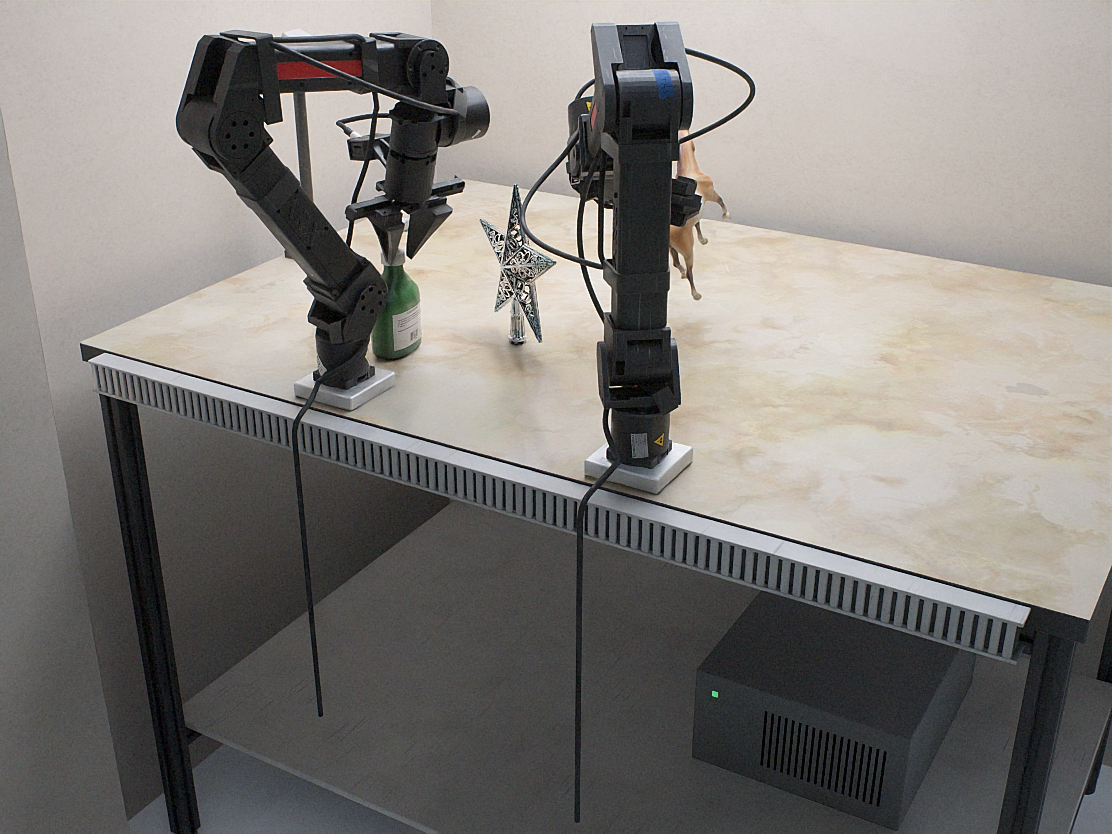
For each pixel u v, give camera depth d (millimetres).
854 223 2159
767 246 2109
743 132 2197
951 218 2076
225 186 2056
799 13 2075
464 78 2431
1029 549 1290
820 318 1833
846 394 1610
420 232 1656
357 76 1460
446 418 1553
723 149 2226
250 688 2124
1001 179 2014
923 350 1732
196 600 2209
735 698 1888
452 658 2195
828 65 2083
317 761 1967
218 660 2292
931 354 1720
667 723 2044
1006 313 1849
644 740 2009
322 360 1581
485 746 1997
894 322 1819
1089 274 2001
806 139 2147
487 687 2126
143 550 1889
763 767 1909
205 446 2146
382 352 1700
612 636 2250
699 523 1342
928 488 1400
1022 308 1866
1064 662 1221
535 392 1617
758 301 1892
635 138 1287
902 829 1836
